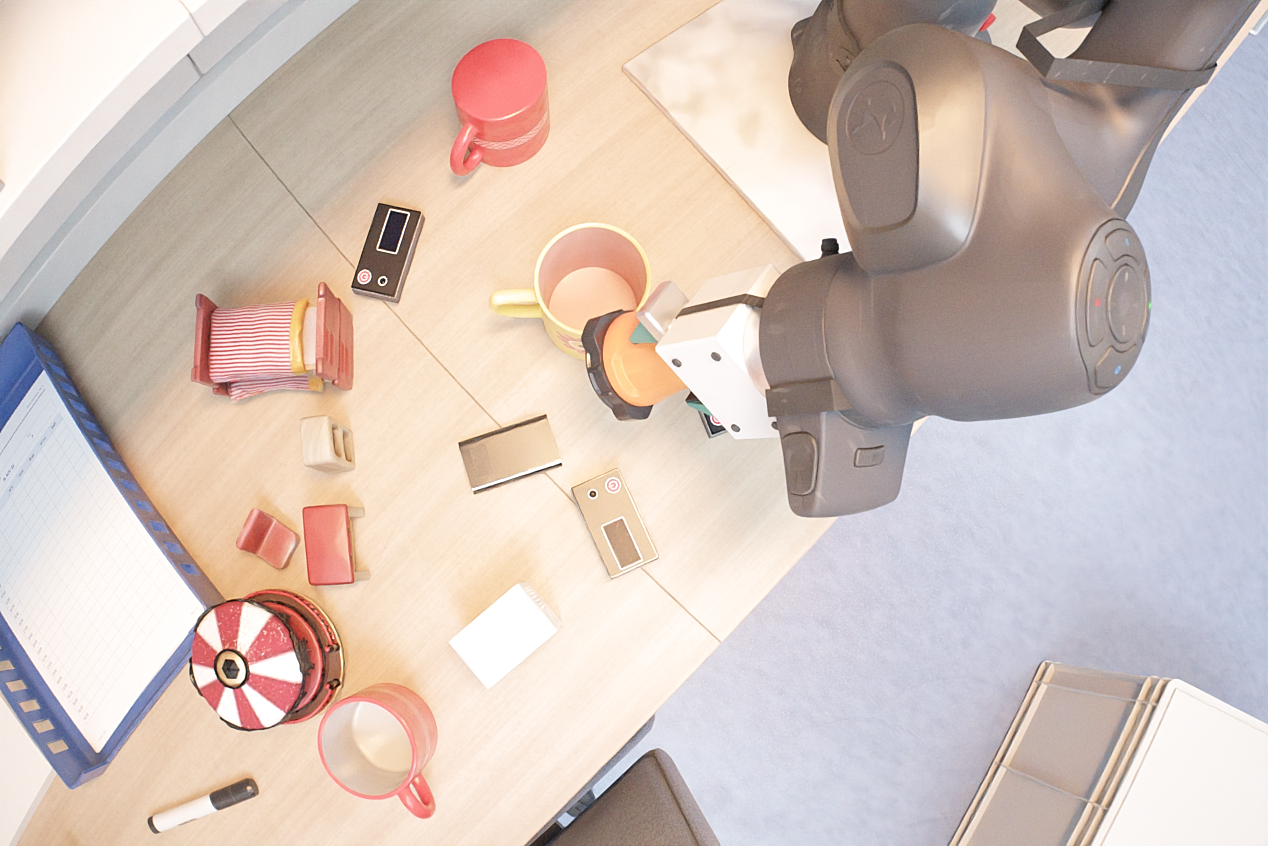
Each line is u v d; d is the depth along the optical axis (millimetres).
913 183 364
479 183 770
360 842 649
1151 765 1139
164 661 632
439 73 780
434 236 754
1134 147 432
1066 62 379
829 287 427
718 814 1421
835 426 443
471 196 767
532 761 695
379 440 716
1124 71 390
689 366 509
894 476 483
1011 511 1612
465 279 754
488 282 757
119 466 642
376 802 660
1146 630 1626
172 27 281
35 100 262
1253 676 1658
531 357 754
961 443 1615
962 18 633
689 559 751
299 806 643
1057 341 344
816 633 1508
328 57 761
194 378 603
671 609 741
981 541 1591
